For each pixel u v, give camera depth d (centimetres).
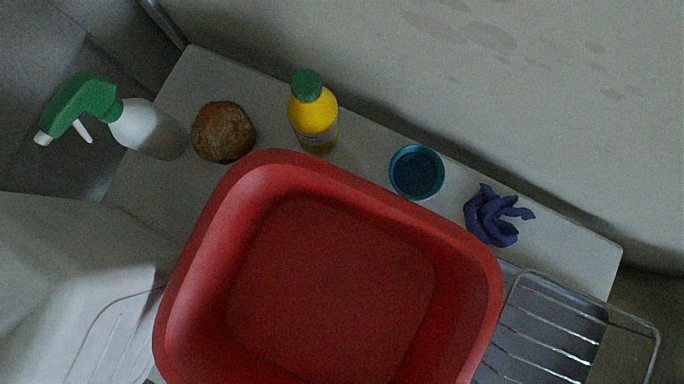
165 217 49.8
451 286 42.7
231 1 41.1
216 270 41.1
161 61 66.9
